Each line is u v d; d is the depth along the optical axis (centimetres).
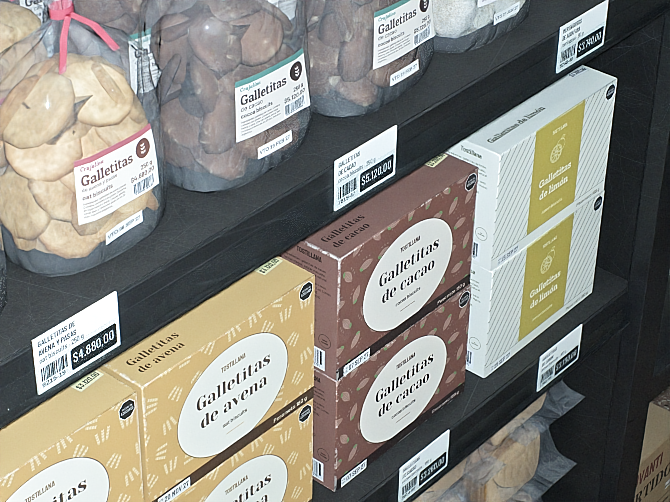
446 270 131.3
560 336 147.9
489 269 136.6
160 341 110.6
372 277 123.0
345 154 111.0
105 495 108.2
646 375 160.5
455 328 135.9
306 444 125.2
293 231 108.9
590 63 147.1
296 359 119.4
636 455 166.6
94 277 99.2
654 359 160.5
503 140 132.2
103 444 105.9
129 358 109.1
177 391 109.8
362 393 128.5
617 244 154.0
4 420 93.6
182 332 111.4
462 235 131.1
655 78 143.1
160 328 101.1
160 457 111.2
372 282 123.3
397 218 123.0
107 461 106.9
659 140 144.2
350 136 112.9
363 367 127.1
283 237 108.3
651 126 144.2
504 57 122.3
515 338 144.6
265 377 117.3
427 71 120.4
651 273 151.9
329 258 119.2
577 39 127.7
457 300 134.3
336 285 120.0
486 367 142.4
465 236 131.6
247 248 105.7
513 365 144.5
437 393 137.9
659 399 266.6
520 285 141.4
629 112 146.5
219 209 105.4
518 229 137.5
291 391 120.6
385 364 129.4
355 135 113.0
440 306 132.7
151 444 109.9
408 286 127.6
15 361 93.1
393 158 114.4
